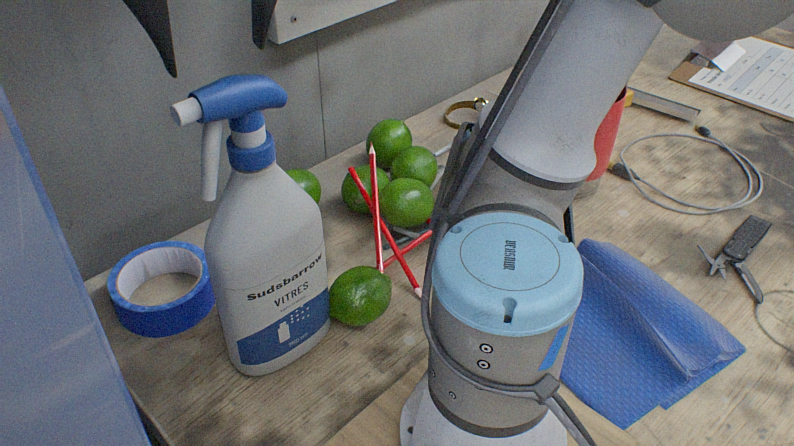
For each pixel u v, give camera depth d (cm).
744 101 96.5
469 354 41.0
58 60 57.3
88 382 16.4
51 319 14.8
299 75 76.4
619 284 66.4
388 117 90.7
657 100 93.9
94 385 16.5
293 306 57.5
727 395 59.5
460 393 43.8
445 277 39.8
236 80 45.4
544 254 41.0
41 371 15.2
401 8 82.5
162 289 68.6
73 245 66.9
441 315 41.4
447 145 86.7
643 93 96.0
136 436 18.5
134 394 59.2
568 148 45.9
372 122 88.8
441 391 45.5
